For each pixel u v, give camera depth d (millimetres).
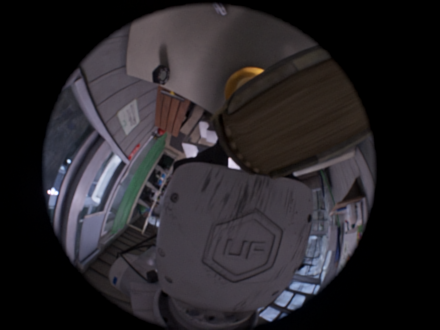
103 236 504
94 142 309
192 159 77
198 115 1181
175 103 667
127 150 744
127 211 1158
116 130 453
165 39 96
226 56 156
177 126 922
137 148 937
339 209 202
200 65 201
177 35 89
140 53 128
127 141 673
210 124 1025
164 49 136
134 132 715
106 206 581
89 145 272
